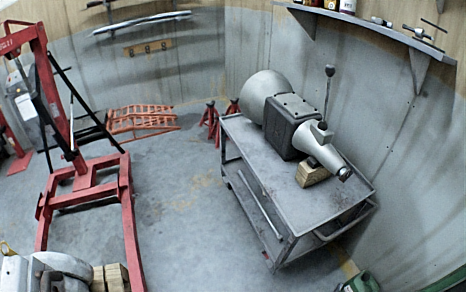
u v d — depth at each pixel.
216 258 1.267
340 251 1.245
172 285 1.115
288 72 1.465
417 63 0.477
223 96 2.909
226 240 1.368
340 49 0.949
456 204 0.486
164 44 2.173
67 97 2.055
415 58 0.456
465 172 0.443
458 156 0.471
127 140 2.160
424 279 0.612
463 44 0.341
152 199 1.619
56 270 0.657
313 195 0.891
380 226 0.932
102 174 1.808
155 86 2.479
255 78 1.089
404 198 0.766
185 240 1.363
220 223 1.470
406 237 0.755
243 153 1.071
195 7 2.035
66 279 0.696
